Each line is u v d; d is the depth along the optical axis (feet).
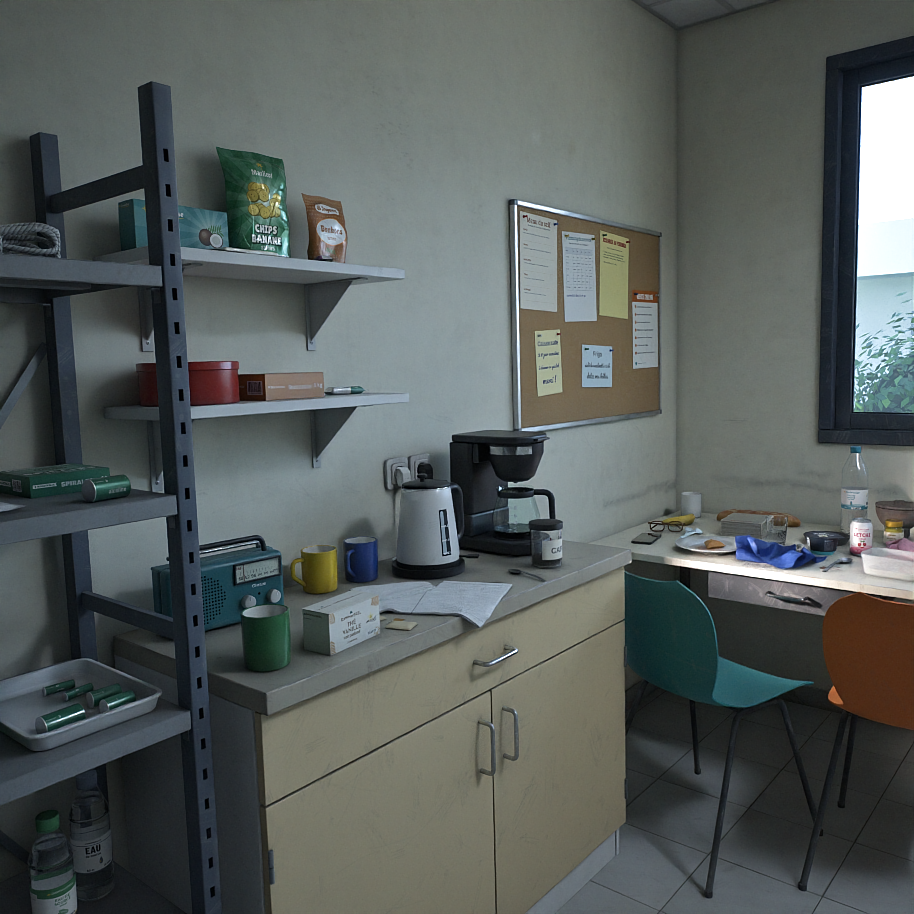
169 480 4.134
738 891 7.059
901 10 9.291
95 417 5.140
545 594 6.222
